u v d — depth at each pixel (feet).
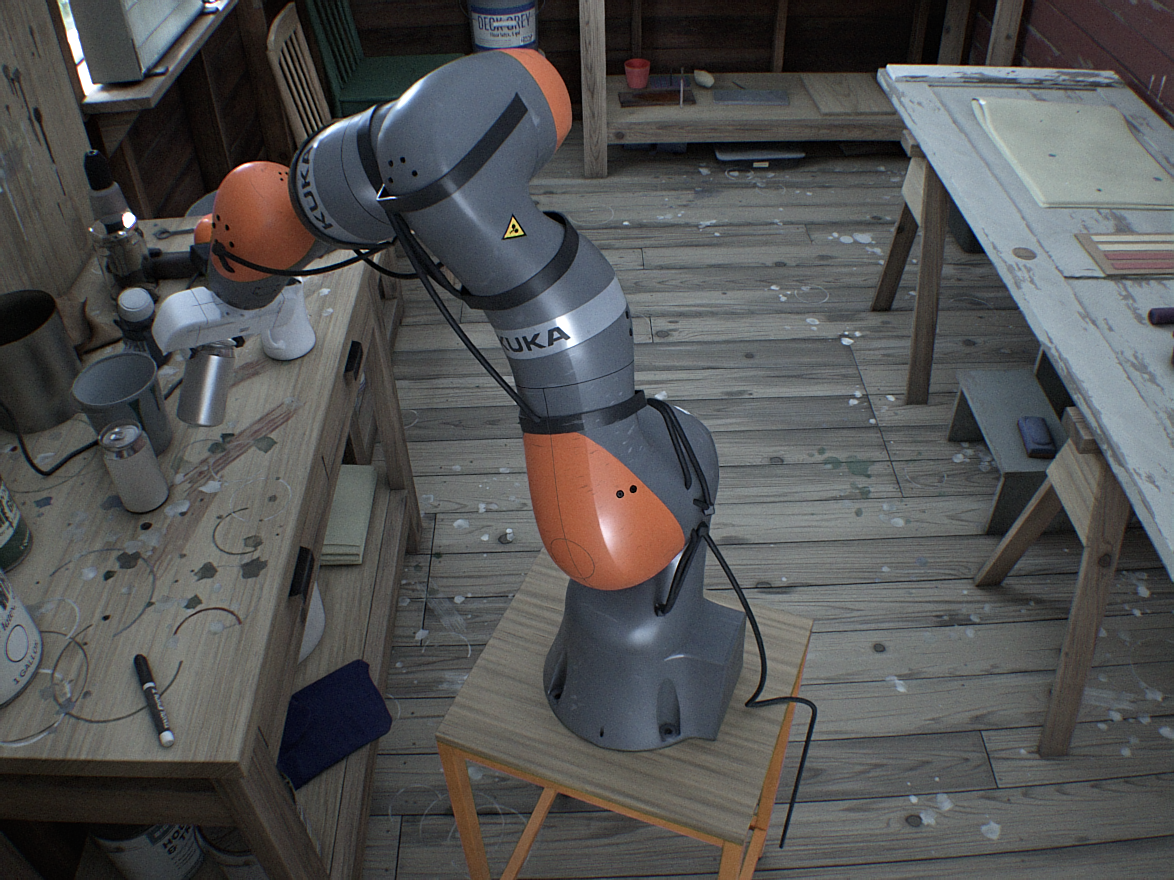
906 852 6.302
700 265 11.495
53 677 3.888
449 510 8.716
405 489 7.874
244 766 3.669
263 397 5.178
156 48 6.545
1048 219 7.352
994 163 8.038
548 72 3.101
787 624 4.731
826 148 13.697
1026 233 7.153
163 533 4.474
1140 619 7.598
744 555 8.247
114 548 4.409
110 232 5.471
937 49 14.112
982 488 8.738
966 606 7.779
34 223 5.590
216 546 4.408
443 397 9.851
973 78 9.229
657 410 3.649
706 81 13.394
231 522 4.516
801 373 9.988
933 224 8.833
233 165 9.226
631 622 3.936
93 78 6.265
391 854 6.406
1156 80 9.081
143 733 3.696
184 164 8.770
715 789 4.110
